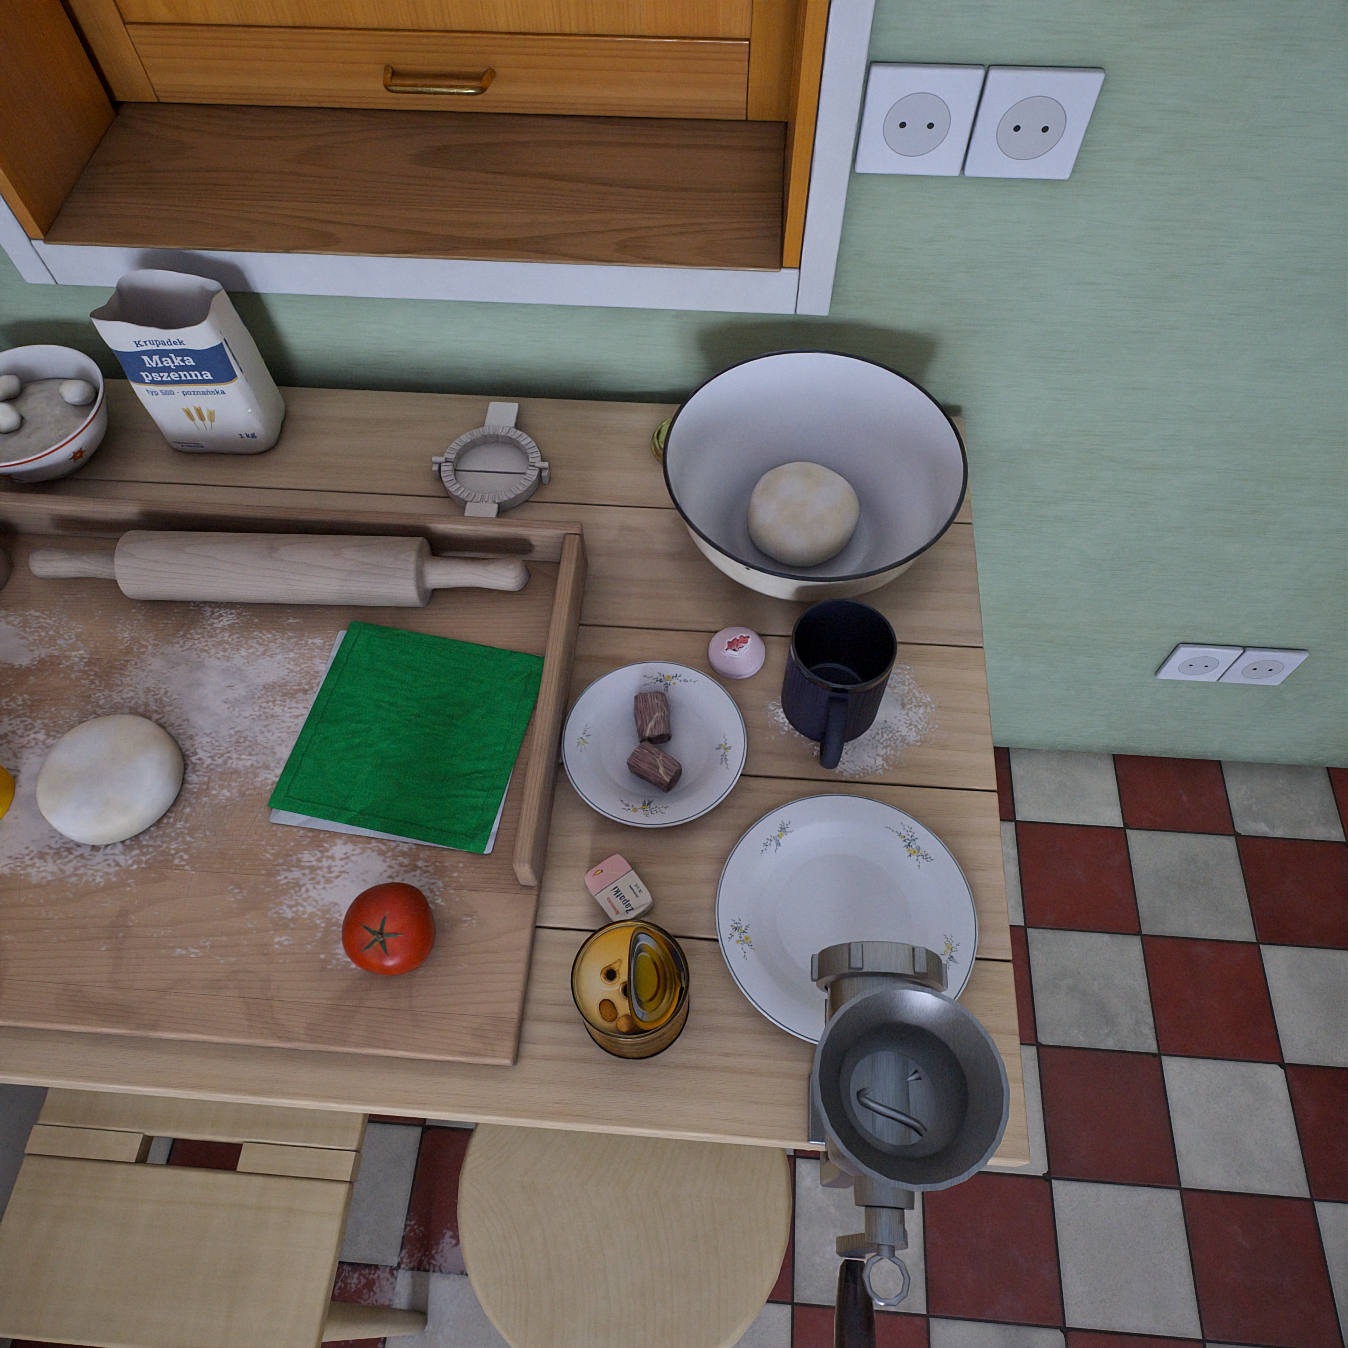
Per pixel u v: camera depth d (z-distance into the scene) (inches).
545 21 36.60
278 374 42.01
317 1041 27.98
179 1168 38.15
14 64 34.42
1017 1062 28.02
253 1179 37.90
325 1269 36.41
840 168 31.71
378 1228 52.68
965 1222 52.40
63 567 34.41
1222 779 64.48
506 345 39.71
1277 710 59.22
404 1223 52.78
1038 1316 50.32
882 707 33.57
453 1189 53.53
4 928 29.70
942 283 35.71
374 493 38.59
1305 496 43.58
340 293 37.44
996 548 48.26
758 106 38.48
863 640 32.48
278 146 38.75
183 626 34.87
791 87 36.33
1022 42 28.62
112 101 40.68
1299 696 57.69
